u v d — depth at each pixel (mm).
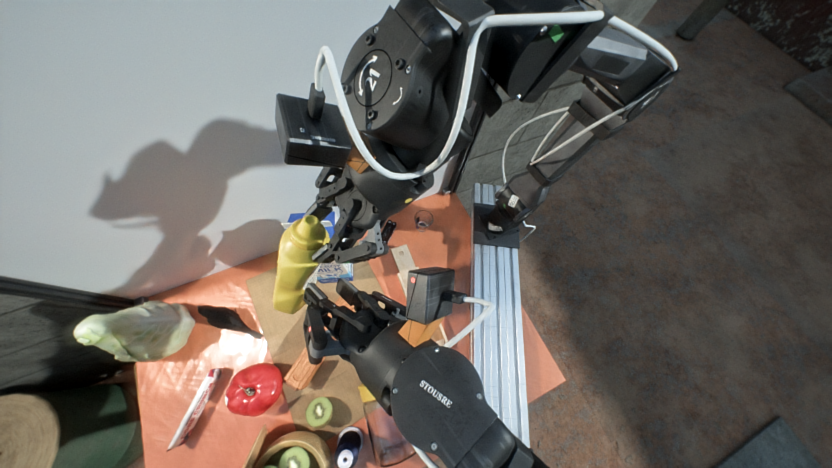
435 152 204
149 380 560
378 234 253
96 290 522
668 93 2427
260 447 456
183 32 251
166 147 337
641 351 1537
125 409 1091
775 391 1507
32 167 295
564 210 1864
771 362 1568
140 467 1177
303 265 309
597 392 1437
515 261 680
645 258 1768
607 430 1373
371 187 221
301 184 505
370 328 263
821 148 2299
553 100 782
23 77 233
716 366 1536
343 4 284
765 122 2374
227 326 572
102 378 1255
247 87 316
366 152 153
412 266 671
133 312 490
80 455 913
